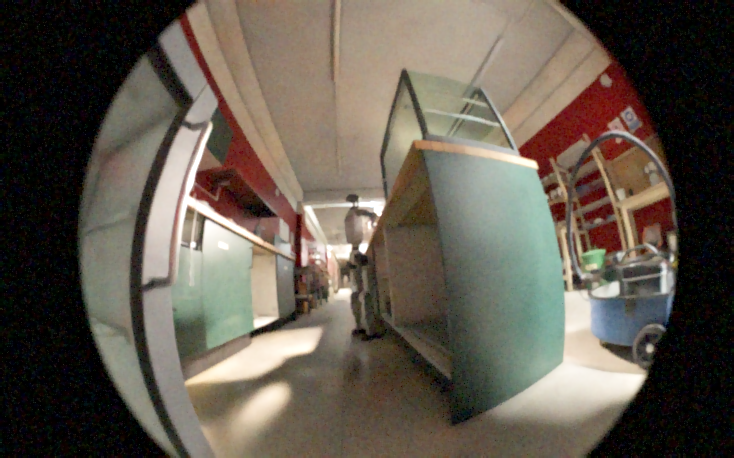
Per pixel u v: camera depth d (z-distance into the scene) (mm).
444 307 1288
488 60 1553
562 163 1645
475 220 524
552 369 452
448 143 576
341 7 996
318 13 1022
